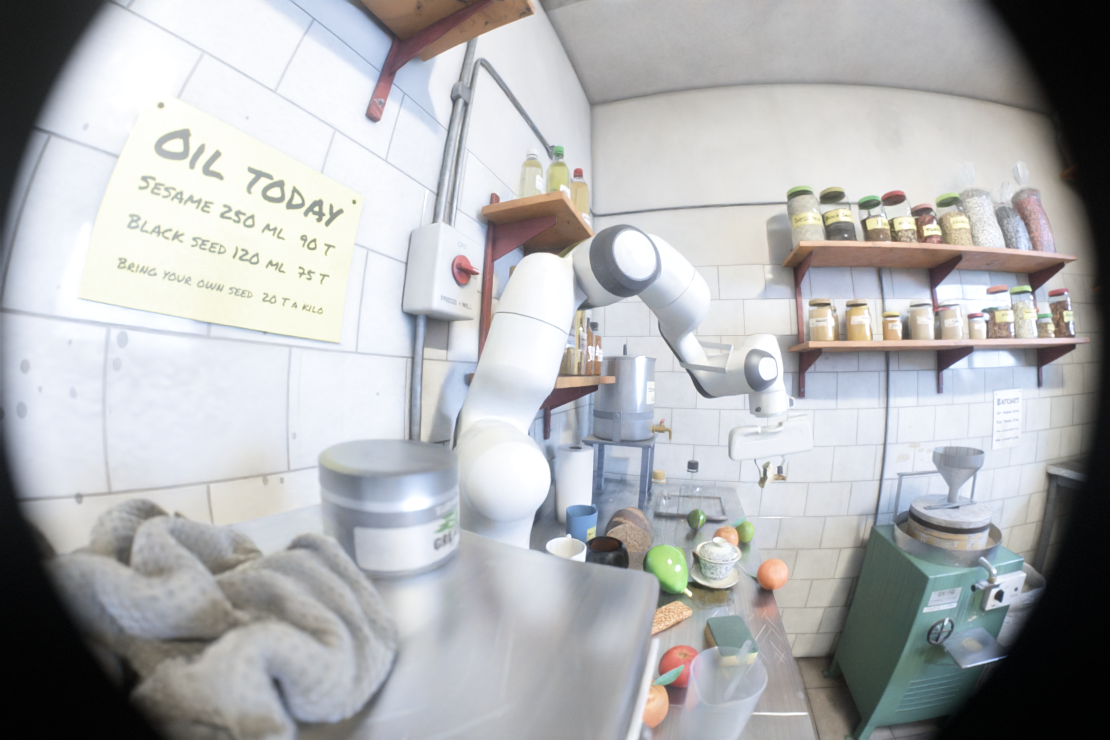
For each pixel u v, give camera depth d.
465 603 0.128
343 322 0.405
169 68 0.154
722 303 1.290
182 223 0.206
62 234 0.104
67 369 0.114
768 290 1.217
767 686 0.277
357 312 0.426
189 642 0.051
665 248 0.528
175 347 0.210
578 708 0.072
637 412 1.044
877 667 0.515
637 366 1.058
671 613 0.476
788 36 0.943
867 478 0.958
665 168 1.438
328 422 0.377
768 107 1.249
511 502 0.326
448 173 0.566
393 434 0.481
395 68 0.411
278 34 0.251
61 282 0.108
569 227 0.736
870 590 0.730
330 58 0.329
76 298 0.122
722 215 1.318
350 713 0.055
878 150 1.019
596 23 1.090
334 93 0.350
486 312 0.706
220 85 0.210
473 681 0.082
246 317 0.278
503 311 0.446
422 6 0.362
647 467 0.989
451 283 0.510
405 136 0.486
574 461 0.931
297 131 0.313
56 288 0.104
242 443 0.269
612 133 1.563
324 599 0.089
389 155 0.460
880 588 0.678
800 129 1.183
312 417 0.356
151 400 0.185
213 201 0.232
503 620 0.119
